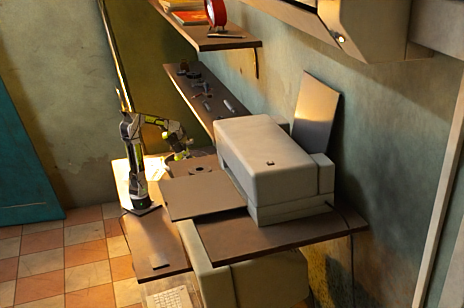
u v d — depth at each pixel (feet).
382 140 3.082
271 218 3.546
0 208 10.732
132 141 6.492
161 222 6.902
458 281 2.470
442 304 2.687
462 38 1.886
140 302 9.058
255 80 5.379
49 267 9.880
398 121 2.838
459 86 2.252
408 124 2.748
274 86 4.812
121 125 6.398
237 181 3.988
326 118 3.597
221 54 6.546
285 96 4.589
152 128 8.650
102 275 9.705
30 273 9.701
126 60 7.740
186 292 5.497
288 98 4.526
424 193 2.800
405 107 2.726
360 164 3.486
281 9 2.740
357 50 2.175
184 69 7.340
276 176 3.316
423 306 3.213
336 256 4.548
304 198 3.566
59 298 9.095
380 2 2.053
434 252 2.838
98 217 11.551
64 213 11.317
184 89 6.654
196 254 4.239
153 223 6.874
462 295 2.473
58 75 9.859
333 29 2.208
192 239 4.434
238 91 6.255
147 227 6.782
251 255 3.299
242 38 4.781
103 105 10.617
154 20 7.543
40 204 10.954
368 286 4.018
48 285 9.403
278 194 3.427
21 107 9.943
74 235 10.882
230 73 6.380
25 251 10.324
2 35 9.028
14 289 9.279
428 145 2.623
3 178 10.328
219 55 6.675
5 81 9.524
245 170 3.375
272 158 3.444
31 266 9.893
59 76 9.878
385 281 3.669
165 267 6.022
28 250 10.357
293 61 4.133
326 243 4.712
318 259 5.110
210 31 5.046
